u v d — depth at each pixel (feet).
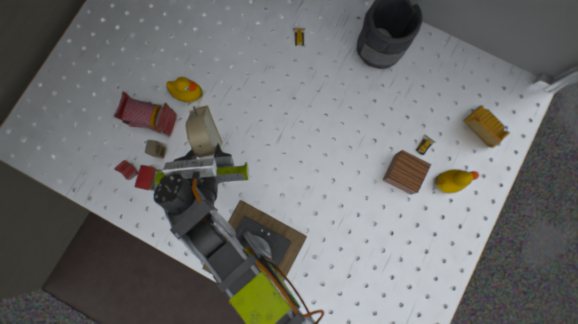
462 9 3.092
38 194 4.605
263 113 3.351
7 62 3.333
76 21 3.506
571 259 5.786
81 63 3.441
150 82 3.406
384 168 3.263
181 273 5.819
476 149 3.283
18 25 3.254
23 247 4.861
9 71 3.395
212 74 3.413
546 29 2.861
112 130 3.339
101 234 5.924
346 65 3.416
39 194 4.622
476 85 3.374
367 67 3.411
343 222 3.193
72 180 3.271
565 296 5.702
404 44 2.953
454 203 3.211
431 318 3.066
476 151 3.280
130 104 3.101
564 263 5.778
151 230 3.197
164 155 3.290
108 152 3.308
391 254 3.148
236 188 3.247
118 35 3.481
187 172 2.130
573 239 5.833
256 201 3.261
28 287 5.438
